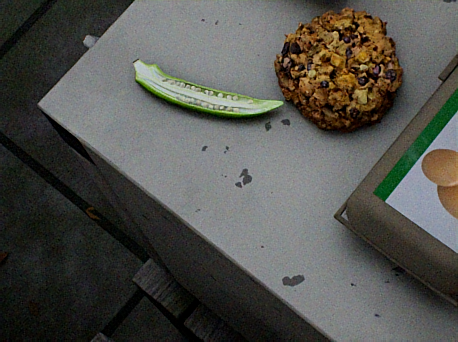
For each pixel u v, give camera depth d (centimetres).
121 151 65.1
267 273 60.5
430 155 55.0
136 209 78.0
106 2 195.7
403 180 54.6
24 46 193.7
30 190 180.7
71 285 172.3
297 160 63.3
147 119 65.9
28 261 175.1
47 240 176.3
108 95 67.0
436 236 53.1
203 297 106.9
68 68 190.5
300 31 63.3
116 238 175.0
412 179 54.5
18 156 184.1
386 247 56.1
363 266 60.0
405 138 55.8
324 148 63.5
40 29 194.9
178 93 65.2
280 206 62.2
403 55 65.5
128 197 74.6
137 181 64.1
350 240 60.7
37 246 176.0
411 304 58.7
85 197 178.9
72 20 194.9
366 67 61.0
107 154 65.1
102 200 178.2
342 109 61.5
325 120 62.6
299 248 60.9
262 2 68.5
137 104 66.4
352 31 62.5
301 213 61.8
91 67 68.0
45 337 169.0
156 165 64.4
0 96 189.7
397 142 56.2
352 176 62.4
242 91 65.9
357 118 62.0
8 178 182.3
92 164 74.7
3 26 196.1
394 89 61.3
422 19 66.5
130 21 69.2
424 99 64.0
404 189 54.4
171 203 63.2
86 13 195.2
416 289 59.0
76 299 171.1
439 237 53.0
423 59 65.2
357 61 61.4
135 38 68.6
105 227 176.2
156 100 66.4
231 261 61.4
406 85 64.6
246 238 61.6
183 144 64.8
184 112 65.7
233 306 88.4
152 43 68.2
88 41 71.7
